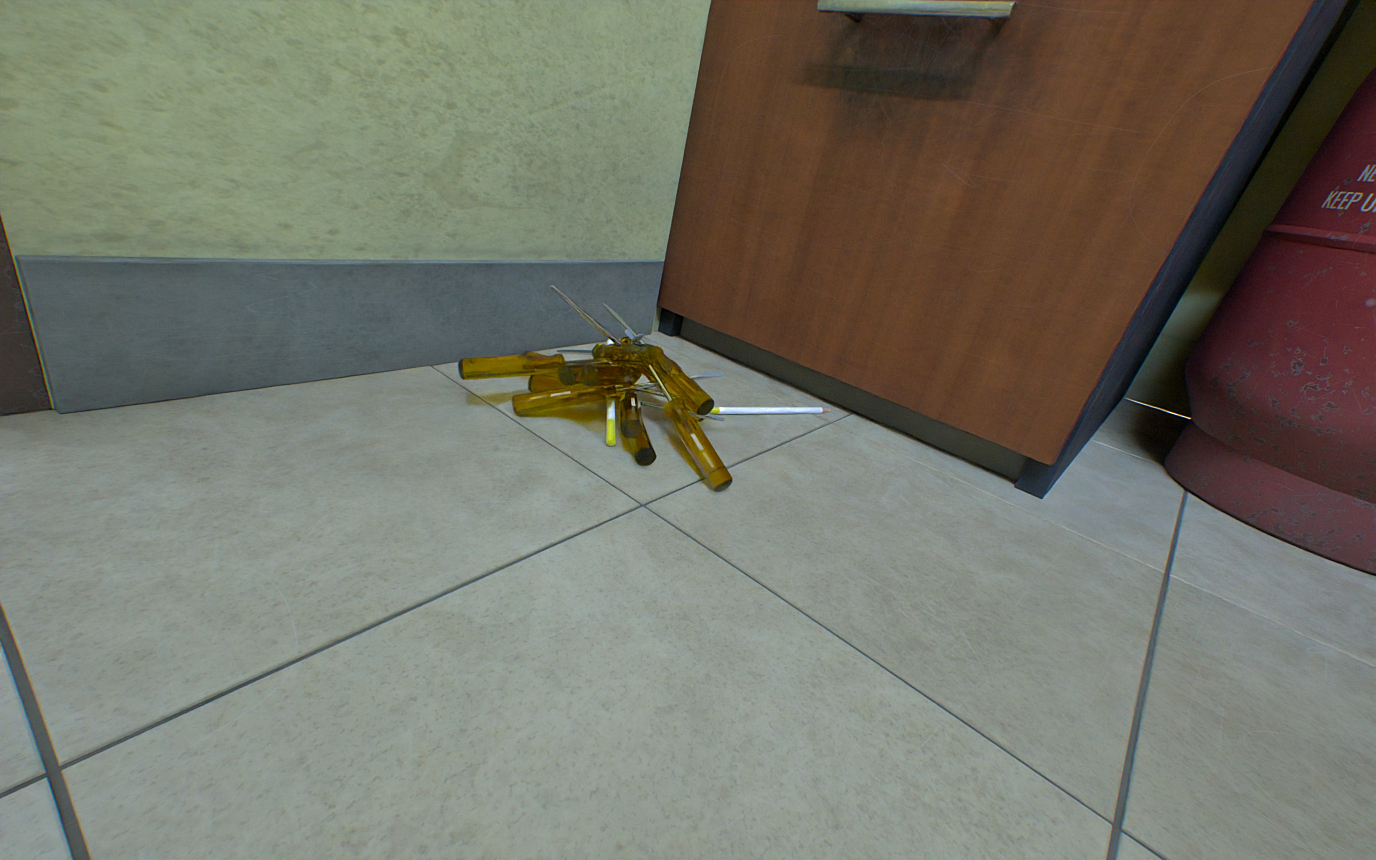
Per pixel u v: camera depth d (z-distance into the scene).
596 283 0.729
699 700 0.308
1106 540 0.549
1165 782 0.324
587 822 0.247
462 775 0.254
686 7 0.681
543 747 0.270
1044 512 0.576
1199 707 0.380
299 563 0.342
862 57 0.605
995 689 0.357
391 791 0.244
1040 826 0.286
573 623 0.337
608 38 0.624
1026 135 0.535
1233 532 0.617
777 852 0.251
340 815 0.234
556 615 0.340
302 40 0.447
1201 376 0.669
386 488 0.416
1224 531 0.615
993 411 0.593
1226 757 0.349
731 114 0.705
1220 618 0.473
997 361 0.582
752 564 0.416
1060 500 0.607
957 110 0.563
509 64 0.560
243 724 0.258
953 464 0.637
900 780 0.291
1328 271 0.569
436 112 0.530
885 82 0.596
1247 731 0.371
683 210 0.774
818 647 0.357
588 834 0.243
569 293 0.704
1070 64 0.509
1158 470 0.734
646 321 0.825
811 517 0.486
